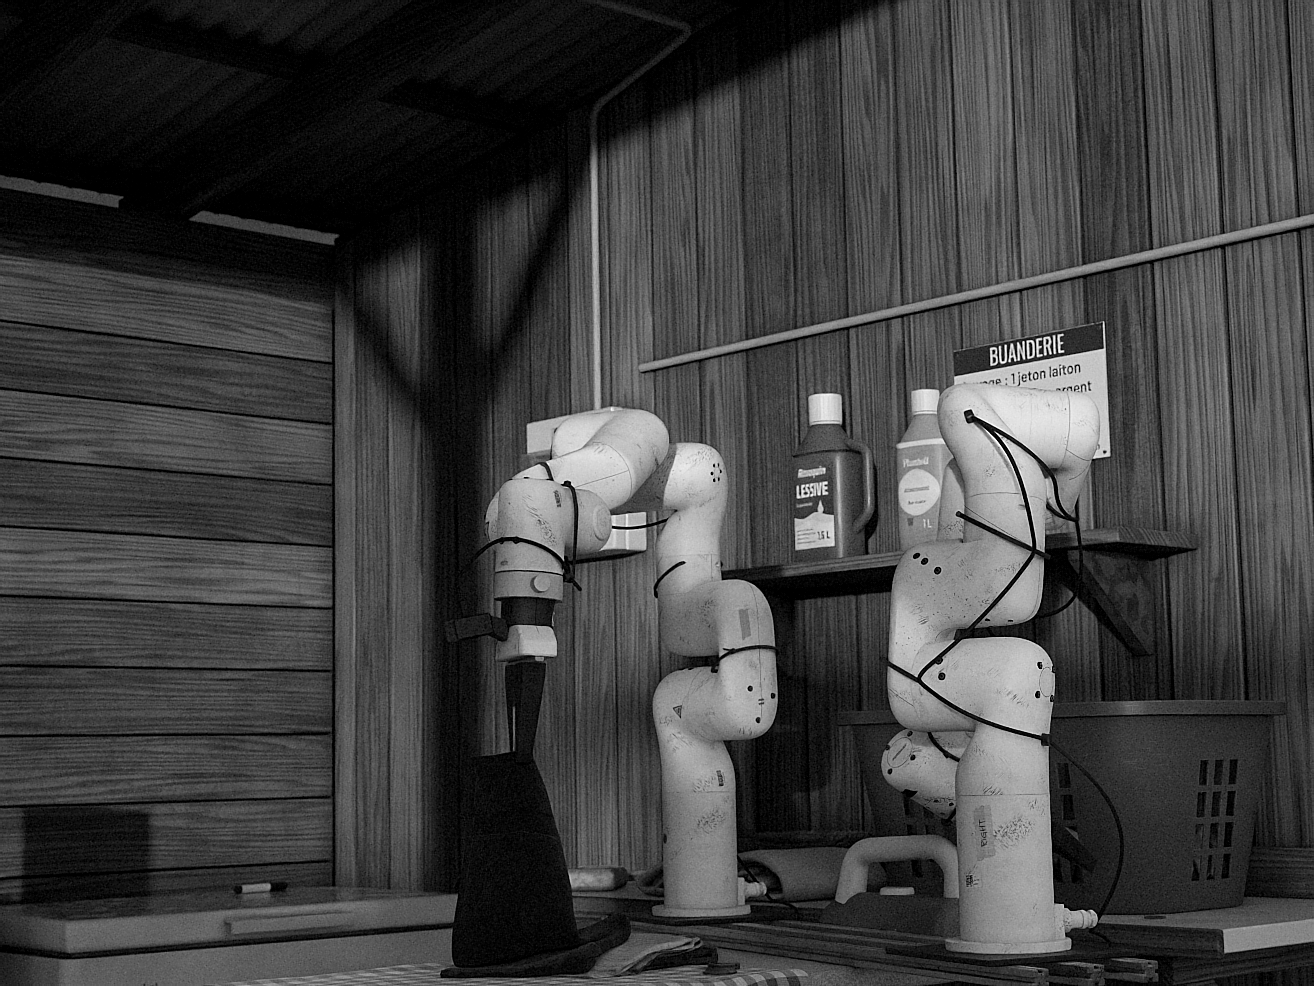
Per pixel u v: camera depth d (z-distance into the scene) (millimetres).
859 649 3641
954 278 3541
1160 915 2719
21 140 4647
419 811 4538
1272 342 3088
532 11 4274
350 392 4841
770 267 3865
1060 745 2775
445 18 3997
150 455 4560
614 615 4121
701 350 3986
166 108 4556
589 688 4155
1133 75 3302
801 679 3737
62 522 4407
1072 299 3358
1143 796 2721
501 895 2285
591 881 3446
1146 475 3233
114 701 4445
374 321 4790
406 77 4137
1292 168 3086
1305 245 3059
